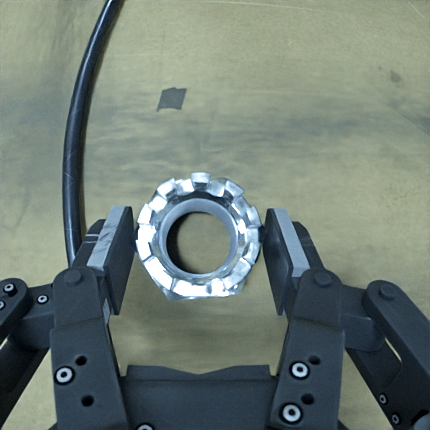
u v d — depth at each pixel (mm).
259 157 156
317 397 54
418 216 156
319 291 85
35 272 136
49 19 165
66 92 155
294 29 175
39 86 155
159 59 163
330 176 157
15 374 77
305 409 52
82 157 149
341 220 152
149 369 65
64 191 137
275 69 167
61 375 55
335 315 78
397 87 172
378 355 88
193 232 146
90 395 53
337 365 60
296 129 159
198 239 145
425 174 162
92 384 54
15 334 79
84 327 65
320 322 76
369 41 178
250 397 60
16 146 148
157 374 64
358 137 163
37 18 165
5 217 140
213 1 175
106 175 148
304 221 151
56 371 55
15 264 136
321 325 70
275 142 157
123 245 111
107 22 159
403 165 162
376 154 162
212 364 134
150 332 135
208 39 168
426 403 62
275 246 112
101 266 91
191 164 151
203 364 134
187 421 55
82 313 75
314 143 160
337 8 182
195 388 61
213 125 157
